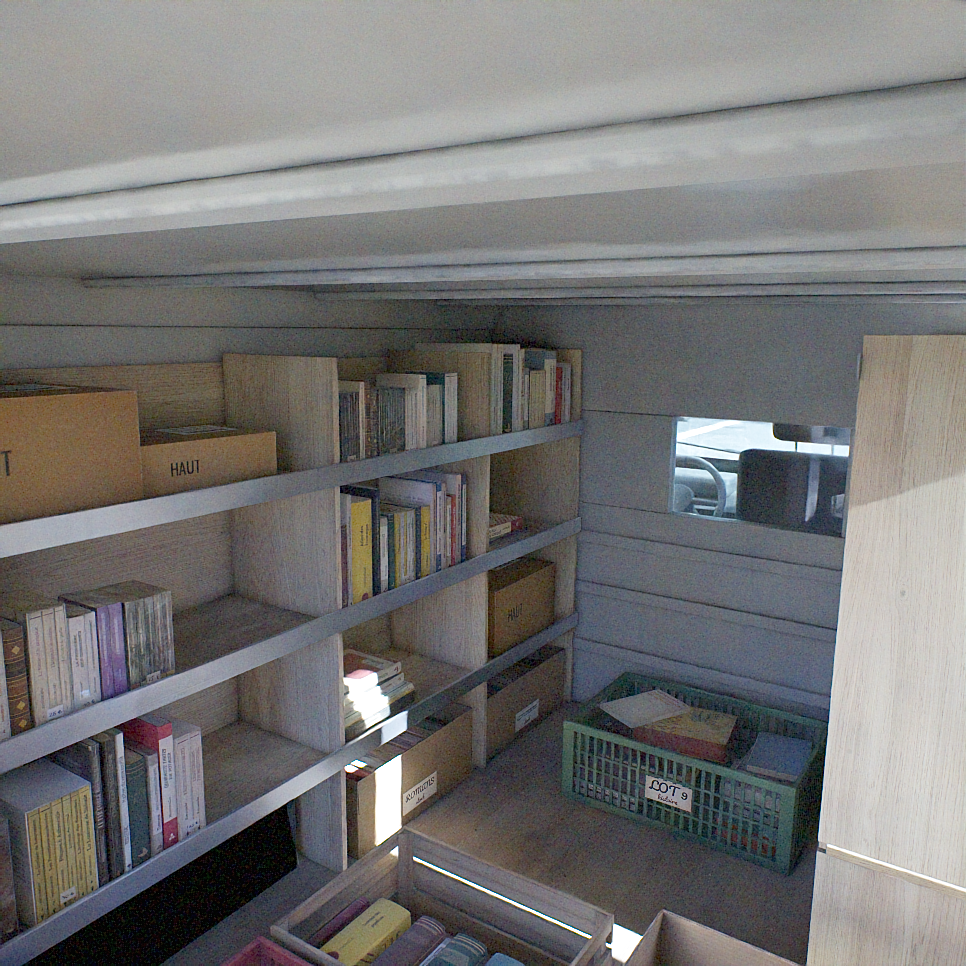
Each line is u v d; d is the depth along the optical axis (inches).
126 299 65.63
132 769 57.13
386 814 81.15
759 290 58.04
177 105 12.44
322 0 8.36
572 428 102.87
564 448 106.88
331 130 13.92
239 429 67.09
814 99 11.61
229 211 18.98
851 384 87.79
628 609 106.00
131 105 12.47
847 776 57.52
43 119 13.40
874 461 53.71
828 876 59.26
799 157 12.35
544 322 106.76
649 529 102.83
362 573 74.70
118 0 8.42
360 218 25.23
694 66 10.31
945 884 54.84
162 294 67.93
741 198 20.55
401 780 82.45
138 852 58.26
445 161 15.00
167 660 58.27
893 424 52.79
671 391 98.76
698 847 80.79
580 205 22.04
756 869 77.59
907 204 21.19
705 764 79.57
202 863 67.64
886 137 11.22
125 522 53.25
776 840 78.42
